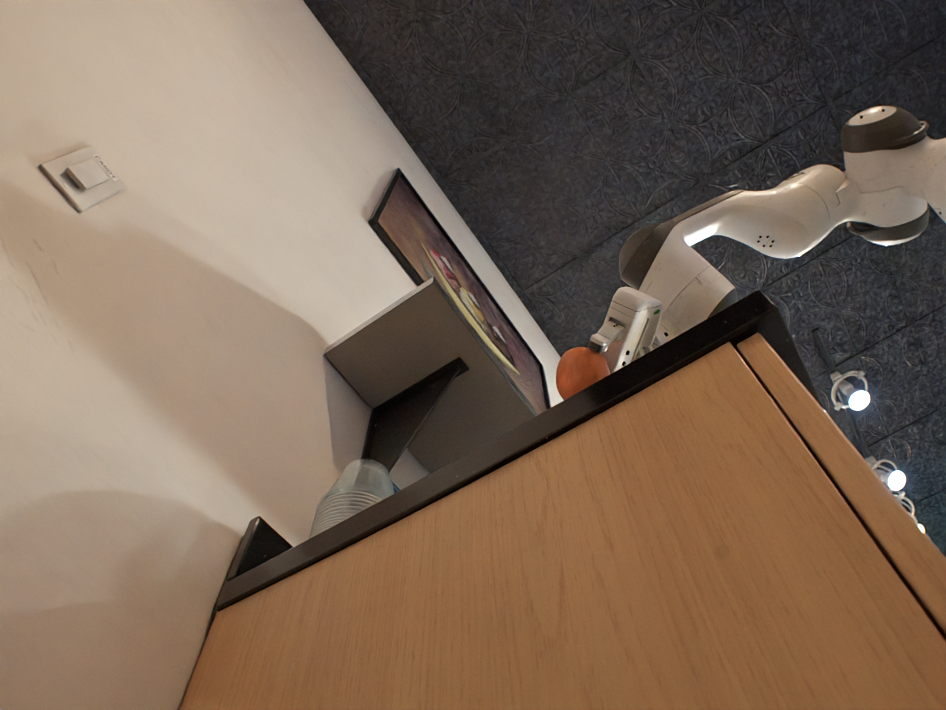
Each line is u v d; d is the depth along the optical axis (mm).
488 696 325
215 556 622
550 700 301
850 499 288
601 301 2939
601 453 426
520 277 2890
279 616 505
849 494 290
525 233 2792
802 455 323
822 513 289
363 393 1082
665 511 353
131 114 899
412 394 1073
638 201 2715
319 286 1173
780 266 2844
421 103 2537
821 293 2902
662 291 875
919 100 2477
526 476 457
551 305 2950
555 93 2514
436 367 1057
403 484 1054
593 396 475
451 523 467
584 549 368
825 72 2441
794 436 336
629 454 409
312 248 1233
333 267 1275
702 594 297
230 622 543
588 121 2562
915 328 2969
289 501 774
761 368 395
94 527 516
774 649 254
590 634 319
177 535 593
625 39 2402
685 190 2689
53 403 543
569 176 2671
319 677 416
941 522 3588
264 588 555
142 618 510
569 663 312
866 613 242
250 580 573
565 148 2619
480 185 2698
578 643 319
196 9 1340
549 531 398
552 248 2821
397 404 1078
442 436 1121
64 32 845
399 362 1053
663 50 2426
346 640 431
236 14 1565
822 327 2985
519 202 2730
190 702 481
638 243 884
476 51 2442
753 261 2831
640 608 313
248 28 1591
